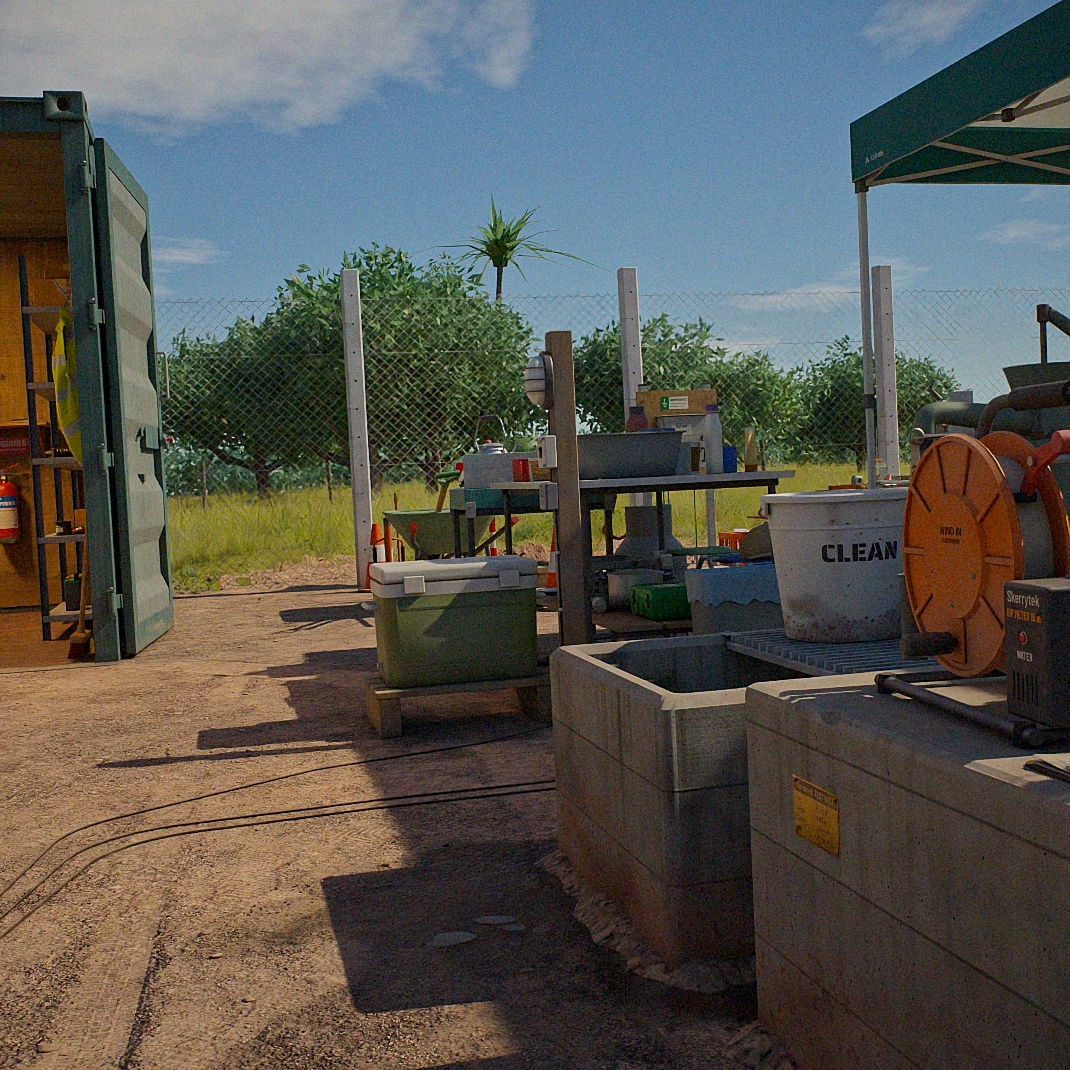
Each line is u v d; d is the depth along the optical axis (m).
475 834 2.594
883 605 2.239
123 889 2.348
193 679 4.937
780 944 1.535
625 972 1.846
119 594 5.606
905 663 2.011
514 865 2.380
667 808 1.801
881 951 1.292
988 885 1.100
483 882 2.289
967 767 1.129
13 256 8.099
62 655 5.862
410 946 1.991
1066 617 1.144
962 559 1.330
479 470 4.951
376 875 2.360
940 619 1.400
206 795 3.028
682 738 1.795
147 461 6.422
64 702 4.534
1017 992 1.068
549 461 3.535
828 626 2.247
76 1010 1.804
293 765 3.327
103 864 2.515
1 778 3.340
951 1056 1.175
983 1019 1.120
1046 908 1.023
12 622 7.571
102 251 5.555
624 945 1.935
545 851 2.459
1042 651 1.152
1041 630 1.152
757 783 1.574
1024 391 1.387
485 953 1.946
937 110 5.142
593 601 4.234
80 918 2.199
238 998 1.820
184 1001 1.818
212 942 2.051
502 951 1.951
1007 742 1.201
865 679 1.583
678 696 1.809
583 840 2.231
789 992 1.518
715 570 3.792
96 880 2.412
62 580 7.363
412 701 4.204
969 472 1.316
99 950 2.038
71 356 5.877
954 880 1.152
